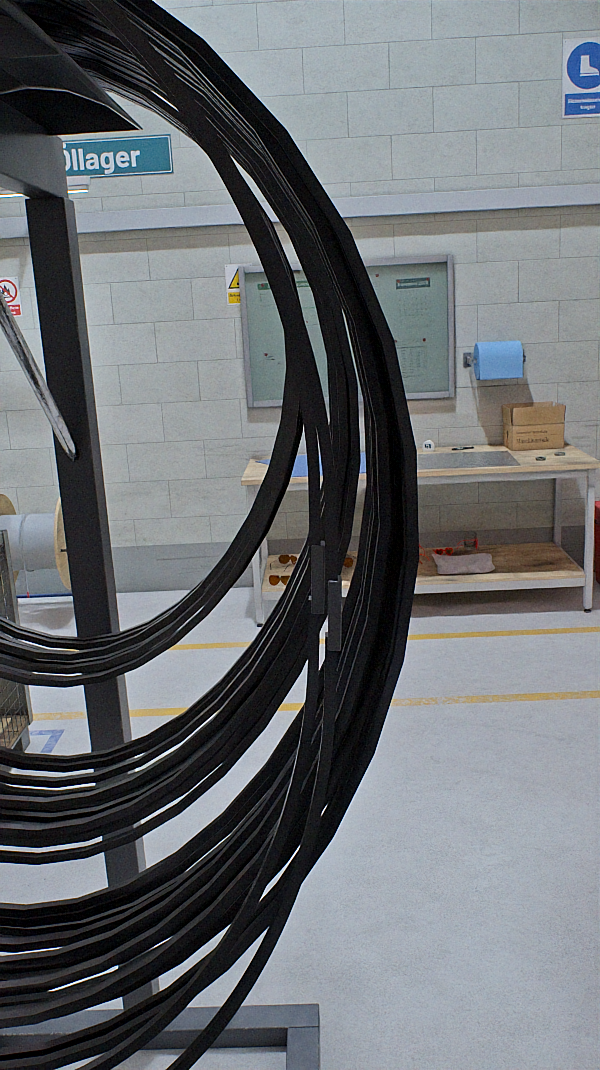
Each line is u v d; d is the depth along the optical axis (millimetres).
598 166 5316
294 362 944
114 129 1721
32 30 1158
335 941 2637
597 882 2834
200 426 5743
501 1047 2232
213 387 5681
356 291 1031
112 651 1805
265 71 5223
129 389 5693
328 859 3029
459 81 5217
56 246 1801
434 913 2734
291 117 5282
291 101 5261
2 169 1462
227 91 952
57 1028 2290
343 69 5213
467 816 3234
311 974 2512
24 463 5824
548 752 3650
